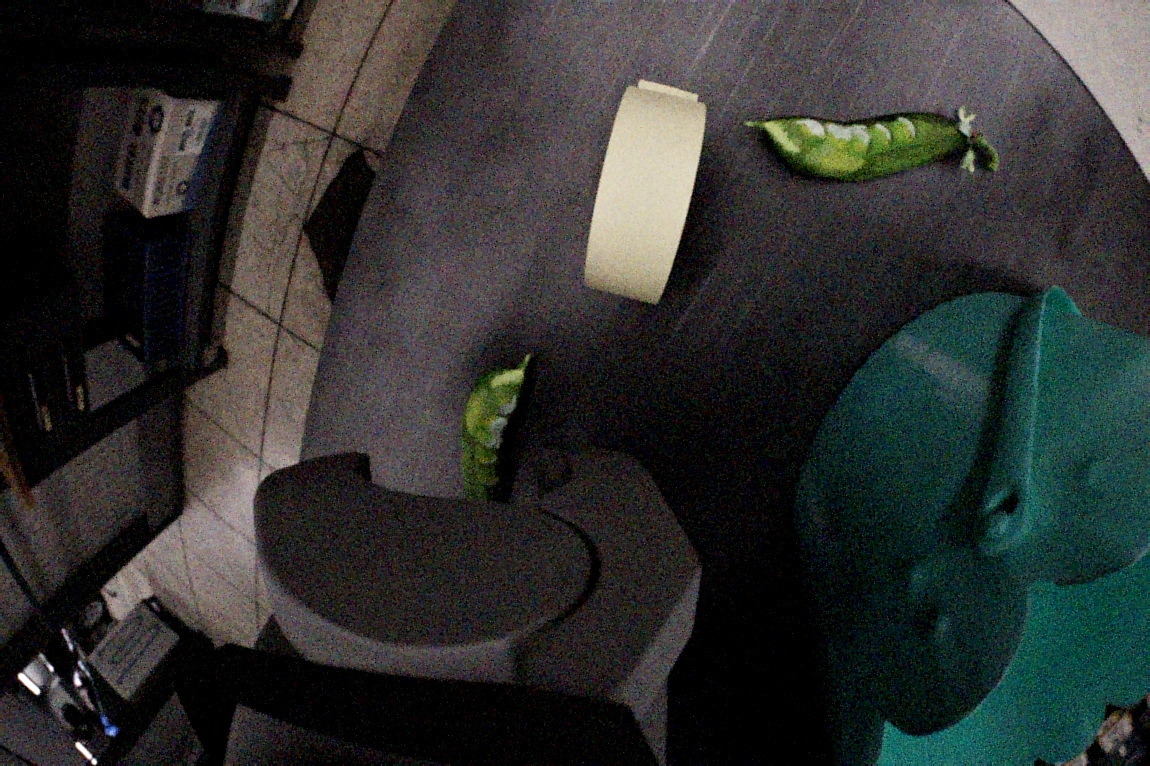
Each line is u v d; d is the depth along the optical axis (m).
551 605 0.050
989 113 0.101
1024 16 0.076
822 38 0.108
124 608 3.209
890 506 0.095
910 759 0.110
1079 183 0.096
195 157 0.864
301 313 1.224
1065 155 0.094
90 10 0.306
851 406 0.139
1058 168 0.098
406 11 0.857
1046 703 0.091
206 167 0.925
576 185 0.143
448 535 0.068
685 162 0.087
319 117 0.991
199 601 2.258
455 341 0.171
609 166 0.089
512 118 0.137
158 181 0.787
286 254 1.159
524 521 0.074
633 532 0.069
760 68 0.117
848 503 0.116
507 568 0.059
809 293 0.142
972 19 0.087
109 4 0.426
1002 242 0.117
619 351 0.162
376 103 0.961
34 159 0.539
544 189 0.145
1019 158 0.103
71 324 0.634
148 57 0.724
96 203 0.845
